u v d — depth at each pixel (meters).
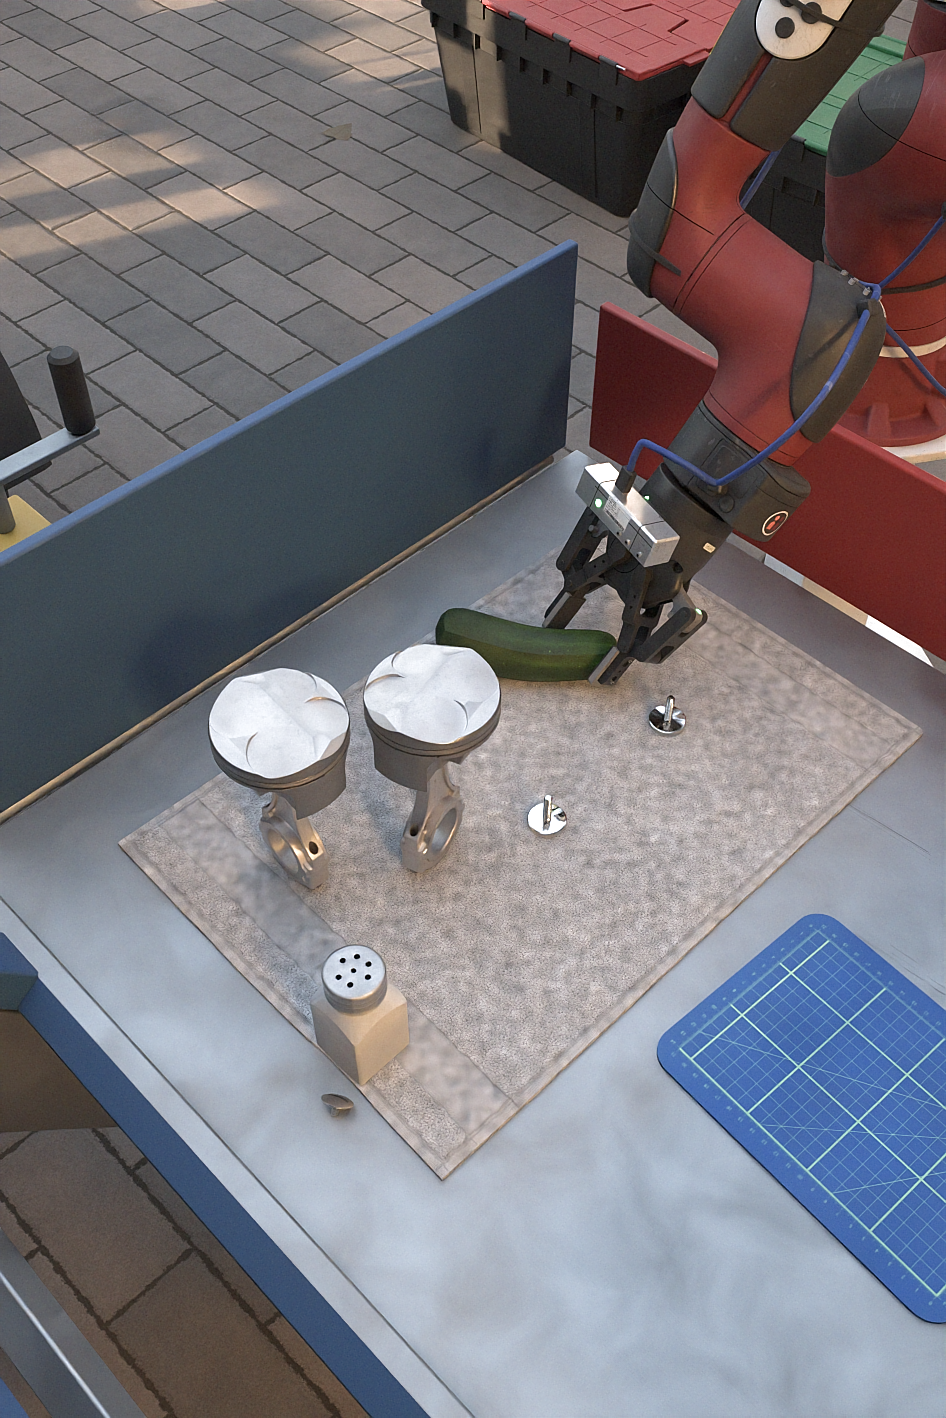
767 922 0.994
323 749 0.867
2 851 1.033
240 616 1.125
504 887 1.008
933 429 1.405
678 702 1.125
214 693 1.136
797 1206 0.859
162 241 2.540
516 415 1.249
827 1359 0.801
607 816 1.050
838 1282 0.829
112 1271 1.333
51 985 0.937
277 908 0.995
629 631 1.080
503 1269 0.834
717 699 1.127
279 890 1.005
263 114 2.860
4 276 2.463
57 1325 0.818
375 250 2.521
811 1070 0.916
